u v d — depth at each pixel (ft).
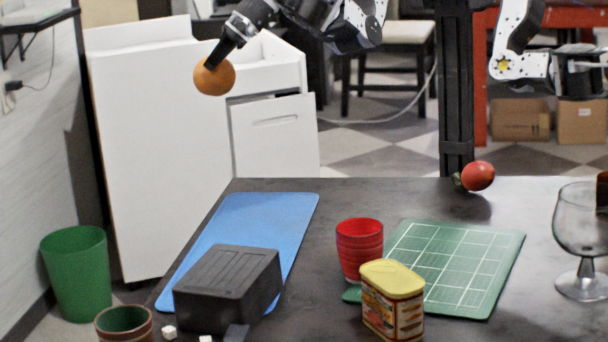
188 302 3.692
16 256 8.355
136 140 8.695
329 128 14.668
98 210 10.420
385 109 15.540
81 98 9.939
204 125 8.876
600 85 4.496
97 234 8.990
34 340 8.398
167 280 4.264
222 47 4.204
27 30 7.617
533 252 4.259
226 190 5.422
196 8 13.225
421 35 14.330
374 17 4.859
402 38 14.397
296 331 3.711
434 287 3.966
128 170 8.769
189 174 8.996
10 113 8.264
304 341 3.626
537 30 4.853
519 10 4.767
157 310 3.967
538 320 3.619
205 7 13.598
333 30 4.653
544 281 3.954
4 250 8.116
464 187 5.124
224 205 5.141
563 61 4.582
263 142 9.166
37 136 8.847
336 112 15.571
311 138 9.358
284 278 4.174
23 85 8.080
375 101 16.097
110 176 8.727
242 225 4.834
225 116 8.917
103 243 8.618
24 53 8.470
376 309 3.580
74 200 9.747
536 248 4.299
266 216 4.935
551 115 14.402
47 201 9.069
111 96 8.466
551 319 3.615
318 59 15.369
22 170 8.517
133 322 3.435
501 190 5.089
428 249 4.361
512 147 13.077
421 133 14.055
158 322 3.857
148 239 9.082
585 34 16.156
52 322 8.755
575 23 12.242
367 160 12.981
